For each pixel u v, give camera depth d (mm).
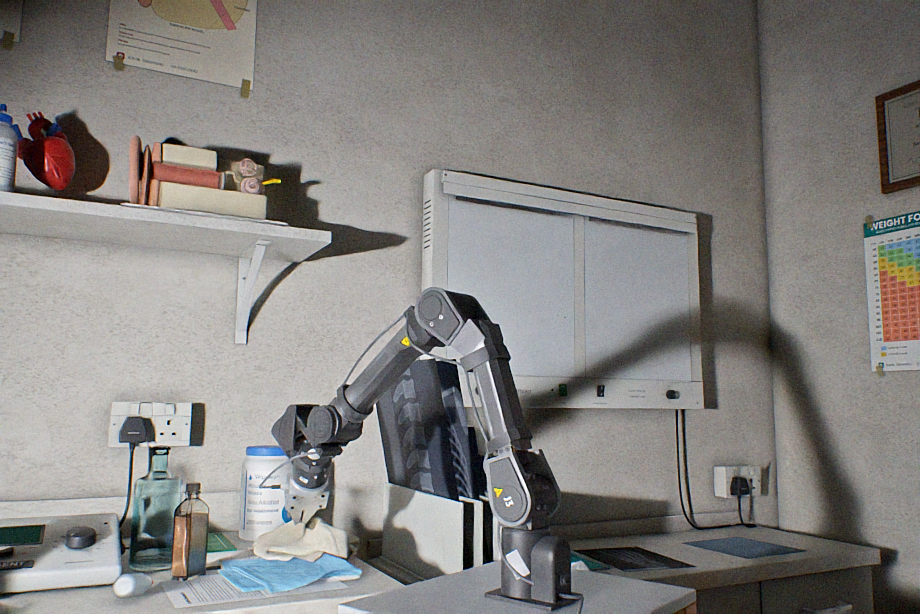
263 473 1408
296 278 1632
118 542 1118
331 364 1648
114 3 1513
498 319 1789
